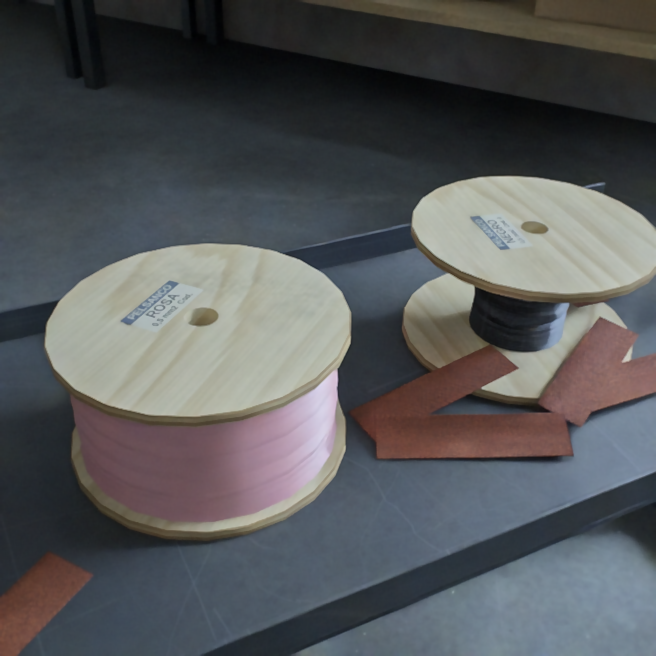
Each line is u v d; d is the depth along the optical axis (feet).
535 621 1.893
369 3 3.771
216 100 4.891
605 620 1.900
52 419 1.342
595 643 1.848
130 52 5.695
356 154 4.235
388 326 1.594
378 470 1.260
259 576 1.088
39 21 6.347
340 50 5.591
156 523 1.135
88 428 1.126
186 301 1.212
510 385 1.415
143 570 1.091
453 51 5.169
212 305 1.206
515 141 4.444
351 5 3.823
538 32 3.436
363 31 5.427
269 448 1.101
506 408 1.393
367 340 1.553
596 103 4.865
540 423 1.322
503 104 4.950
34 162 4.050
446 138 4.457
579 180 4.024
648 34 3.366
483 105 4.926
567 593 1.961
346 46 5.551
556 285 1.278
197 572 1.091
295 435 1.125
